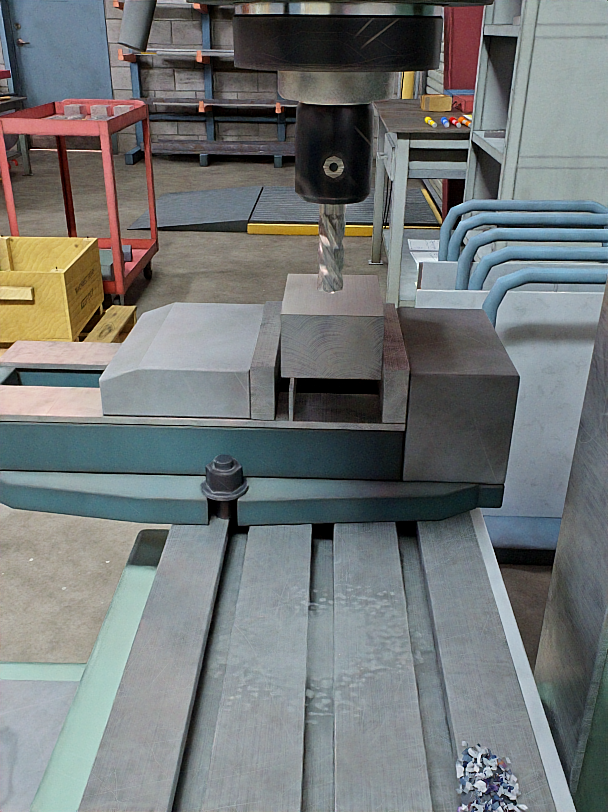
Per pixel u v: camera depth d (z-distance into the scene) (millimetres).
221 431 588
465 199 2931
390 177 3067
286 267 4333
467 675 454
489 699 438
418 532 583
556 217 2104
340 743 410
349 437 587
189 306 693
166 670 455
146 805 377
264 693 440
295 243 4817
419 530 583
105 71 7658
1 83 7748
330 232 357
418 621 529
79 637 1698
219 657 497
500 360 586
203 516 582
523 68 2182
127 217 5412
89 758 491
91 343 721
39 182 6541
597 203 2268
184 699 436
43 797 467
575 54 2166
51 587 1848
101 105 3759
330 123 327
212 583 525
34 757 575
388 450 590
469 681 450
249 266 4344
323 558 590
